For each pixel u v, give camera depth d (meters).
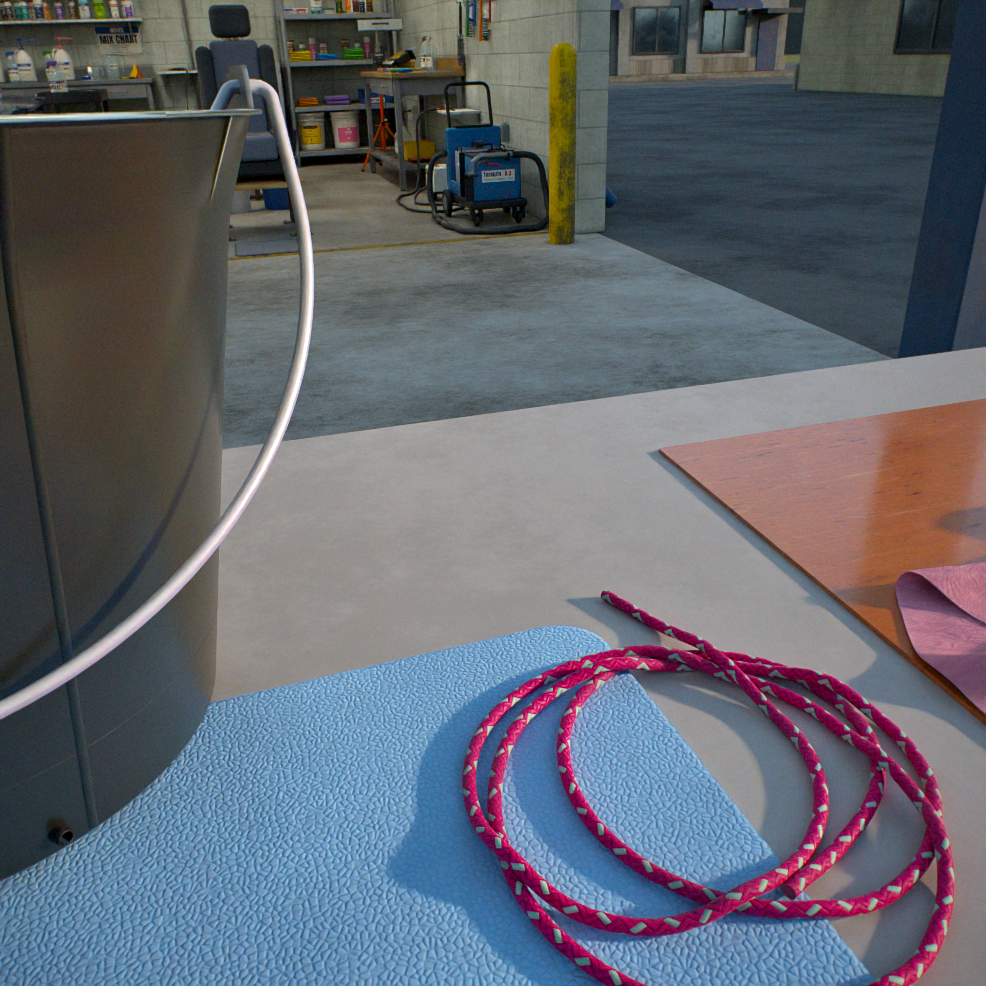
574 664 0.399
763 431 0.657
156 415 0.284
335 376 3.166
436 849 0.314
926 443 0.624
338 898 0.296
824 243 5.069
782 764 0.352
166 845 0.318
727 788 0.342
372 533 0.532
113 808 0.324
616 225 5.747
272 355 3.410
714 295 4.063
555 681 0.396
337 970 0.273
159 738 0.337
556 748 0.354
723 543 0.511
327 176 8.535
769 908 0.283
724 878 0.300
